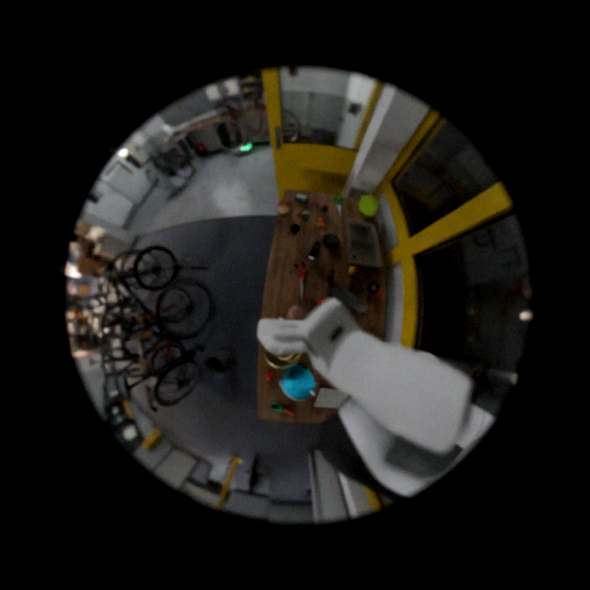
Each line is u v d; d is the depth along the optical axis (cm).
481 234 90.5
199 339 126.9
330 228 60.4
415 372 5.9
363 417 9.1
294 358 41.2
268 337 15.7
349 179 74.3
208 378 121.4
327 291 56.7
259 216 146.2
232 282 135.9
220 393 119.6
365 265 56.5
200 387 118.7
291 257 58.0
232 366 117.0
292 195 62.5
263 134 98.4
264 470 98.1
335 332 12.1
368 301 56.8
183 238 141.0
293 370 46.3
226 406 117.3
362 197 54.6
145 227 143.4
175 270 130.3
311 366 52.8
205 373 122.0
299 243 58.9
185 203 149.4
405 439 44.8
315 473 65.1
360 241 56.9
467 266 142.5
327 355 11.7
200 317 130.1
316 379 50.8
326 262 58.2
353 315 55.9
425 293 142.5
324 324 11.9
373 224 62.1
